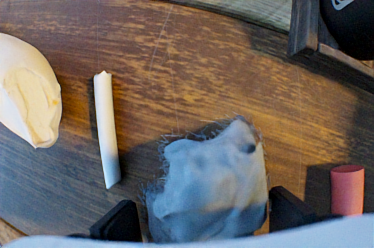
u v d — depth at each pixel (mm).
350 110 105
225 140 89
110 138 101
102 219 75
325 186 106
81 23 110
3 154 113
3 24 112
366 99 104
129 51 109
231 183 71
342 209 87
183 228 75
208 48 108
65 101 110
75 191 111
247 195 71
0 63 70
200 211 69
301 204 68
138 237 98
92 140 110
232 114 107
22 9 111
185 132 108
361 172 85
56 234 112
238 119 102
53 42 110
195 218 72
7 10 112
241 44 107
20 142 112
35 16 111
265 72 107
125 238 82
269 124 107
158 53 108
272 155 107
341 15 77
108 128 100
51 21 110
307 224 59
